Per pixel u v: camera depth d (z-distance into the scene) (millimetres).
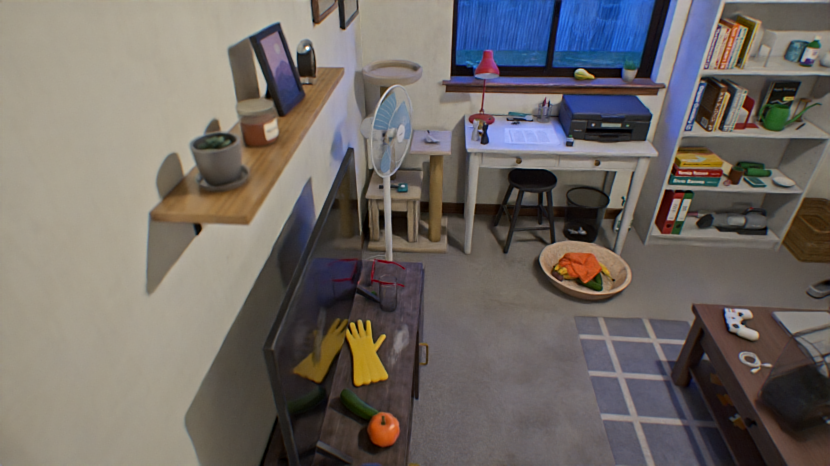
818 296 2676
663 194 3067
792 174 2920
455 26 2895
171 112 932
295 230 1744
